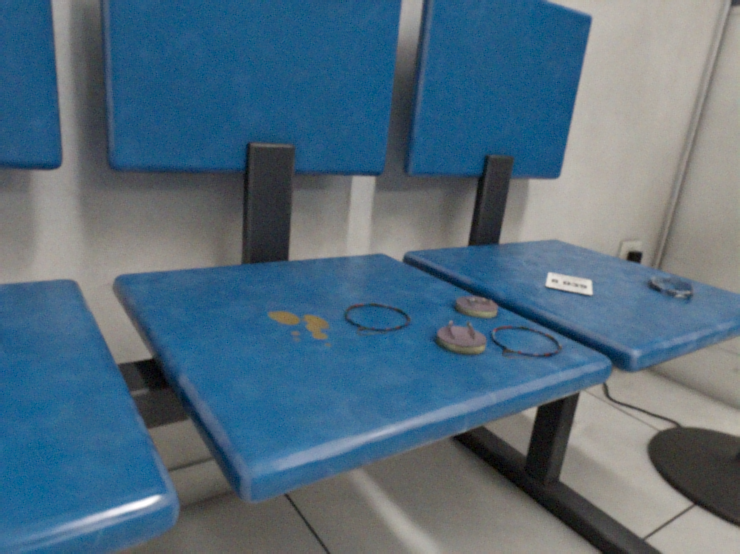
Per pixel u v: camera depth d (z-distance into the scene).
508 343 0.509
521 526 0.867
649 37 1.144
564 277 0.748
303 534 0.805
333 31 0.654
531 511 0.903
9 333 0.427
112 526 0.263
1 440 0.303
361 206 0.860
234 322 0.492
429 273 0.763
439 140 0.799
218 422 0.344
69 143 0.608
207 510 0.831
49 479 0.278
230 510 0.836
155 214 0.685
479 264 0.774
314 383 0.400
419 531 0.834
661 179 1.346
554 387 0.454
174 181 0.686
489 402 0.410
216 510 0.833
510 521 0.875
